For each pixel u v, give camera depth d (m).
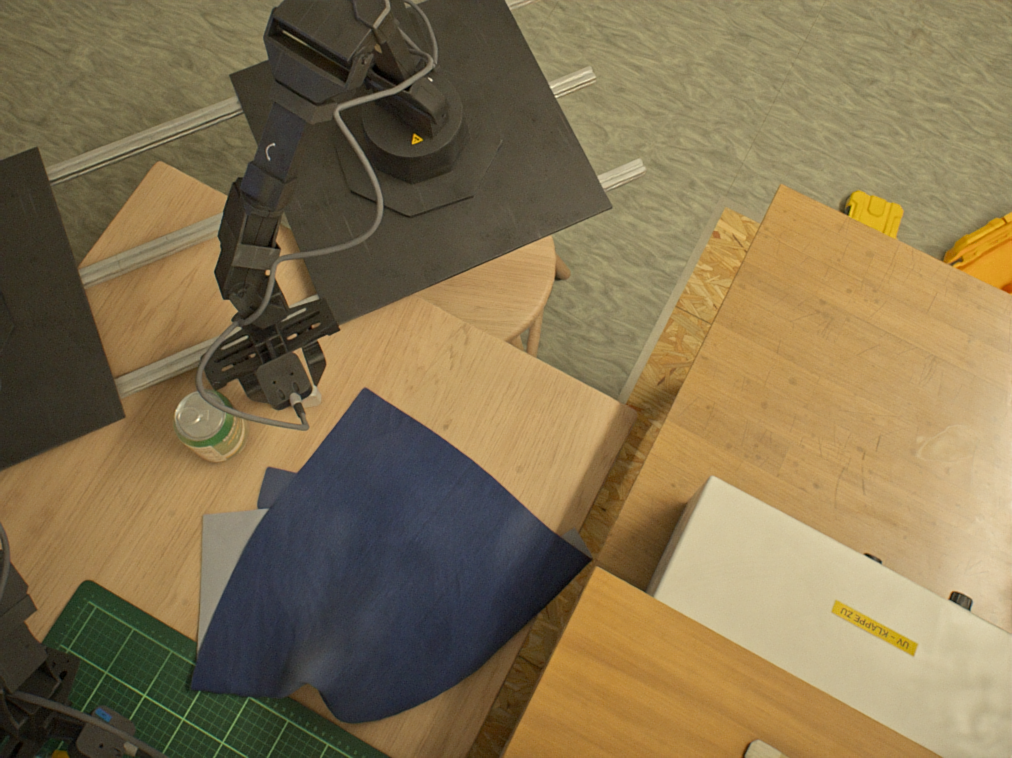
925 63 2.527
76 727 1.158
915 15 2.575
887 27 2.560
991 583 1.274
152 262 1.505
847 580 1.108
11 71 2.428
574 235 2.334
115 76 2.433
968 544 1.289
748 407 1.341
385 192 1.519
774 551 1.116
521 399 1.454
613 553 1.270
